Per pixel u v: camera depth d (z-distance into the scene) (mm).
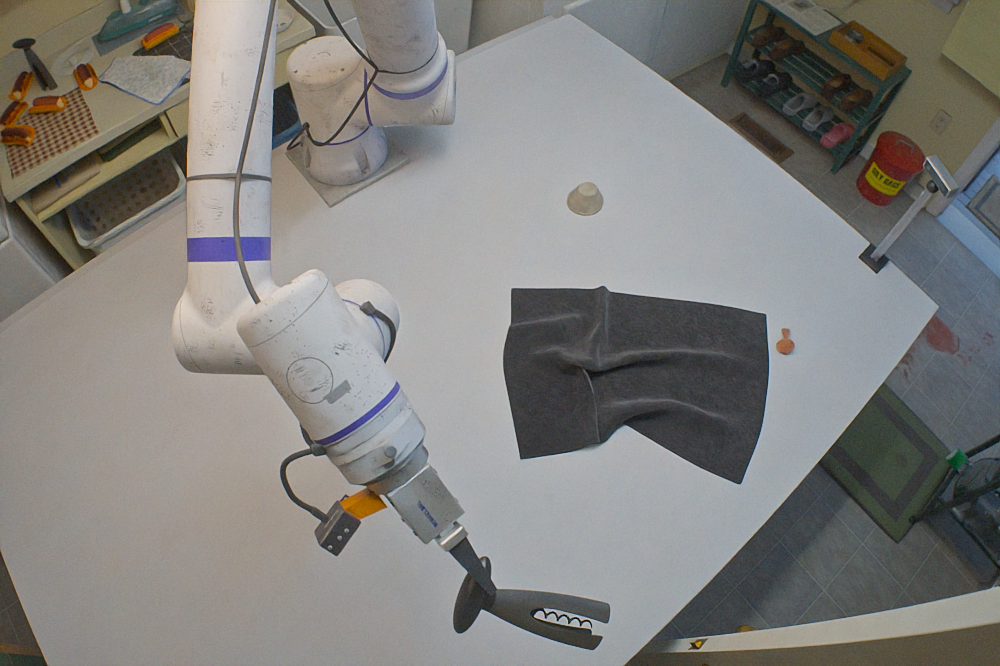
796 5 2489
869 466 2017
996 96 2068
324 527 575
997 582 1784
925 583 1811
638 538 1018
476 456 1082
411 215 1336
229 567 965
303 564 976
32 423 1064
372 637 925
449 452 1084
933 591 1796
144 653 880
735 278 1286
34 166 1419
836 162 2664
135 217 1838
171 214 1329
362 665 902
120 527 982
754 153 1476
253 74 631
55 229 1678
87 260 1923
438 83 1131
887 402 2141
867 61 2265
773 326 1231
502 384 1151
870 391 1164
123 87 1563
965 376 2210
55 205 1555
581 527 1026
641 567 994
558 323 1189
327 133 1241
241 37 615
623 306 1237
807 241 1346
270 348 527
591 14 2043
